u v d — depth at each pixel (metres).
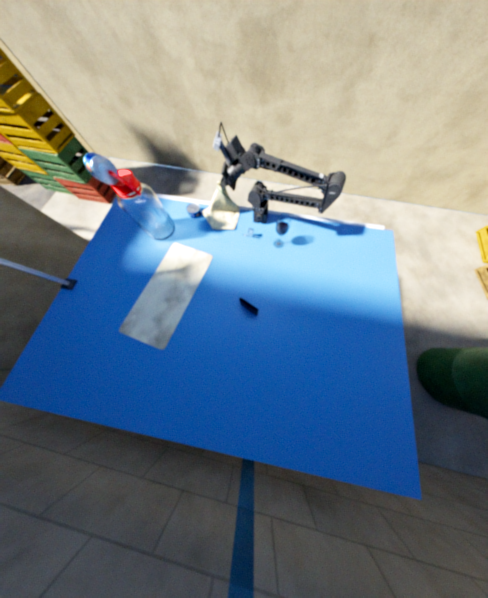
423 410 1.390
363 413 0.619
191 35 1.275
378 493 0.838
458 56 1.124
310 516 0.635
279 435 0.597
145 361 0.680
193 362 0.678
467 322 1.630
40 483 0.538
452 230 1.992
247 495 0.663
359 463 0.571
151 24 1.267
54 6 1.285
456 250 1.900
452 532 0.707
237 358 0.683
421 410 1.390
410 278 1.786
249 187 2.230
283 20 1.137
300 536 0.556
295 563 0.481
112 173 0.560
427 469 1.186
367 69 1.250
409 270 1.818
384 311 0.746
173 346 0.699
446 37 1.072
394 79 1.266
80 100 1.836
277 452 0.582
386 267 0.818
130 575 0.389
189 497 0.602
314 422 0.610
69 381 0.656
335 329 0.720
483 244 1.879
